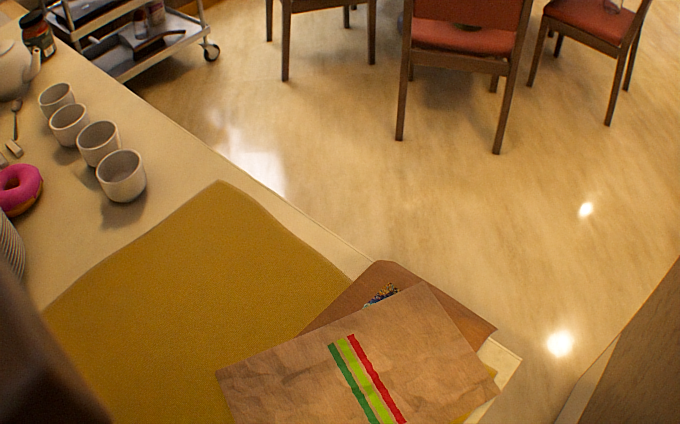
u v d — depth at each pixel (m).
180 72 2.505
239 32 2.758
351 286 0.588
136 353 0.530
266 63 2.522
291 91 2.351
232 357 0.530
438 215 1.836
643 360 0.748
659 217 1.801
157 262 0.615
